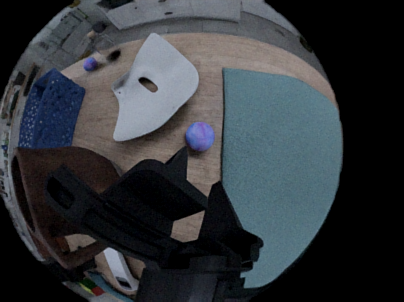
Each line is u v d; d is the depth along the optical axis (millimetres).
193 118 210
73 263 63
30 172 77
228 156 186
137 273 204
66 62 1466
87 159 158
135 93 234
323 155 128
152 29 1390
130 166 229
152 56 223
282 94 167
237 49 199
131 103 238
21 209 82
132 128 215
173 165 83
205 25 1197
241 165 179
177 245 62
